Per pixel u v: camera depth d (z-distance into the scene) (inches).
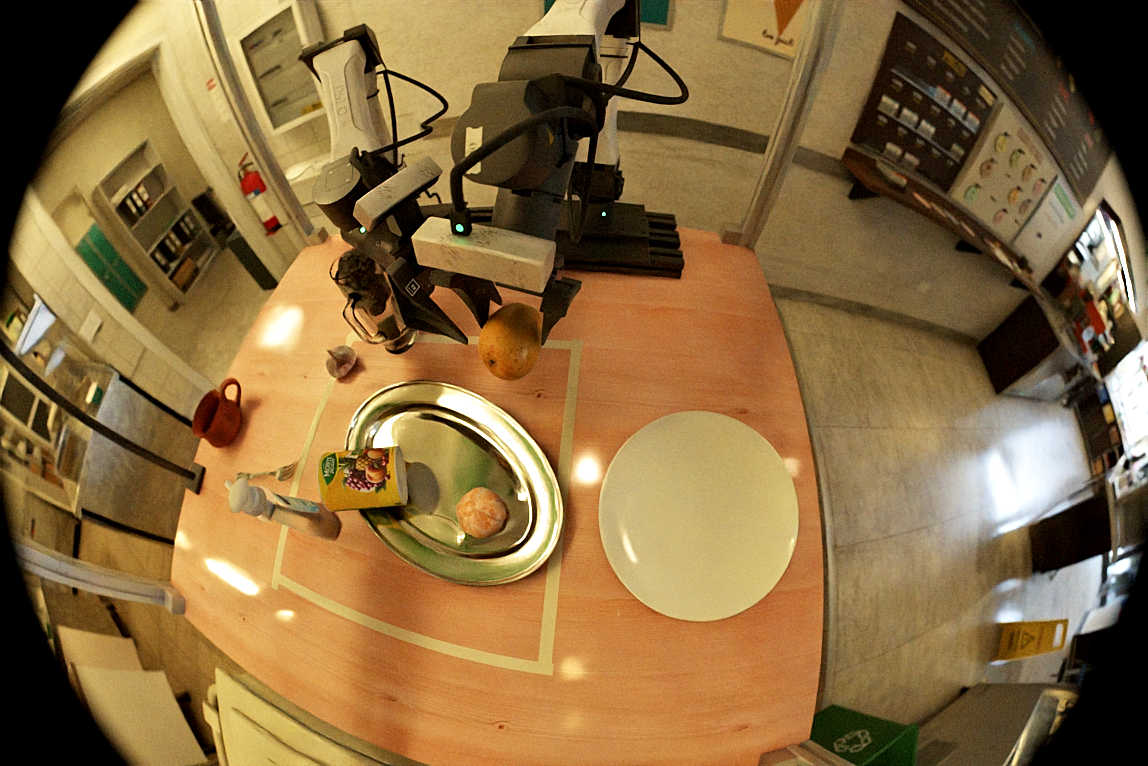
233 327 70.35
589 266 22.94
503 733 10.26
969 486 46.28
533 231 9.74
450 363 19.71
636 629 12.96
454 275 10.00
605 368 19.51
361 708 10.01
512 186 7.53
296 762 6.41
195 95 19.18
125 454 23.43
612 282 22.88
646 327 20.97
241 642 10.26
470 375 19.30
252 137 14.75
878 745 14.84
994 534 38.67
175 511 34.47
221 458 16.06
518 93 5.63
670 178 50.11
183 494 37.54
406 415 18.01
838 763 5.77
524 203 9.18
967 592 34.06
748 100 34.97
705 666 11.86
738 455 16.49
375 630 12.35
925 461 50.76
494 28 28.37
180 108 18.23
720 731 9.98
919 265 51.89
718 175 48.02
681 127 41.26
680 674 11.75
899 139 30.04
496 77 35.54
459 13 25.53
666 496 15.72
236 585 12.07
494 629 12.91
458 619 13.04
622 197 54.71
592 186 18.47
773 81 31.03
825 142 37.11
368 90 12.21
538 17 27.22
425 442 17.19
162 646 23.26
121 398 23.15
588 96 7.58
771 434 17.47
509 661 12.17
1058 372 34.53
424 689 11.11
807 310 70.18
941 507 45.21
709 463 16.47
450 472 16.44
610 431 17.68
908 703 25.63
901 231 46.46
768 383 19.07
